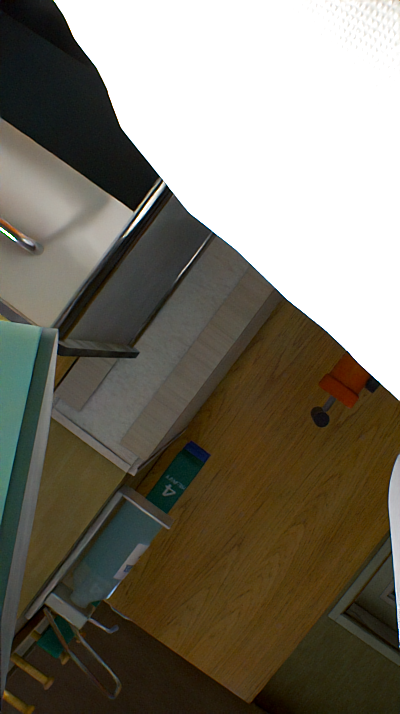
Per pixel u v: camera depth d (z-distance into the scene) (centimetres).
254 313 137.5
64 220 84.9
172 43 23.6
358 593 717.6
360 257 24.4
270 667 216.1
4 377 9.8
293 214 25.2
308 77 20.8
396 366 31.7
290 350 216.1
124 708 555.6
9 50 125.4
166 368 138.7
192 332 138.5
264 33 20.5
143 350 138.9
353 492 215.1
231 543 216.8
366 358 37.1
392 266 23.8
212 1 20.7
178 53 23.7
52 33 115.7
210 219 43.1
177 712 600.0
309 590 215.6
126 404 139.1
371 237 23.4
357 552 214.9
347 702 702.5
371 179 21.8
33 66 125.0
